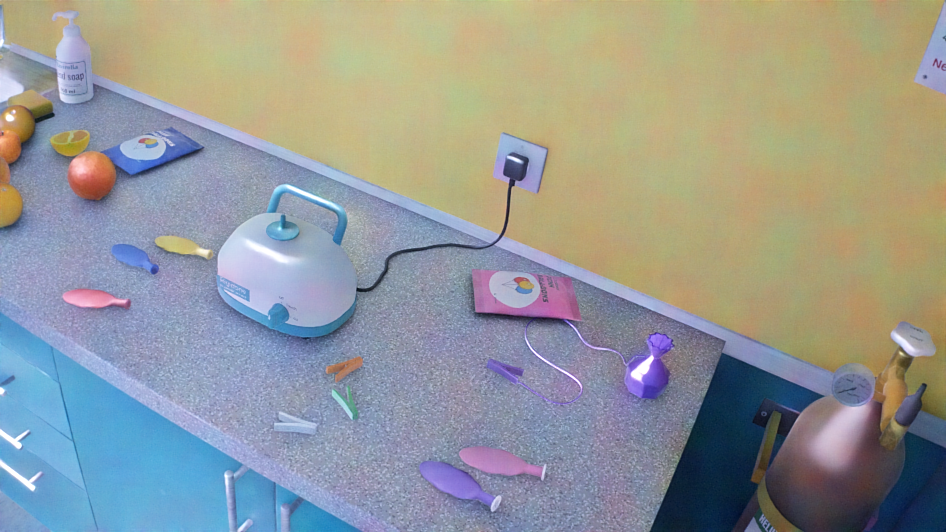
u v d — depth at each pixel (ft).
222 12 4.814
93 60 5.565
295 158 5.089
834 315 3.973
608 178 4.201
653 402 3.827
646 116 3.940
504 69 4.165
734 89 3.672
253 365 3.598
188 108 5.345
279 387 3.516
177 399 3.350
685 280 4.281
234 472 3.623
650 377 3.778
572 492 3.300
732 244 4.056
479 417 3.570
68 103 5.343
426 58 4.341
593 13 3.804
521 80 4.153
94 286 3.840
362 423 3.428
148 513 4.317
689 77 3.744
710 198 3.993
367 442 3.346
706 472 4.838
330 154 4.971
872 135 3.467
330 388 3.565
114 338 3.575
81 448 4.336
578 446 3.519
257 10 4.688
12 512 5.910
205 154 5.039
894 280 3.734
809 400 4.273
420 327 4.006
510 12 3.994
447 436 3.448
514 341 4.034
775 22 3.434
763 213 3.899
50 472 4.770
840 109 3.482
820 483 3.536
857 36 3.292
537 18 3.946
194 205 4.554
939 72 3.178
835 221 3.743
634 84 3.888
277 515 3.635
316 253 3.679
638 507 3.284
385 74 4.508
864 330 3.931
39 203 4.326
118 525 4.630
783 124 3.642
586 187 4.285
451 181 4.661
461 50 4.223
